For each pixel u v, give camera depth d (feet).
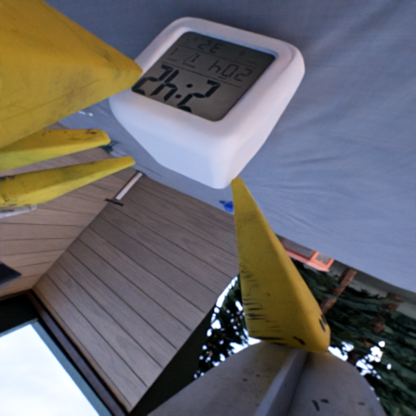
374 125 0.275
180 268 3.291
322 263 5.708
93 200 3.951
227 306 23.081
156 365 2.861
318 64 0.229
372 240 0.852
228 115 0.191
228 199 1.681
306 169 0.495
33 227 3.215
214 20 0.235
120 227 4.007
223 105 0.201
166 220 3.727
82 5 0.308
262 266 0.217
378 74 0.210
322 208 0.741
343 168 0.415
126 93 0.210
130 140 1.160
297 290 0.181
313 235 1.459
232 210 1.810
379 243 0.847
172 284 3.233
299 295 0.177
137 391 2.813
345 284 16.122
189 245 3.394
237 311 23.312
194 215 3.581
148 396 3.189
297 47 0.221
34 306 3.864
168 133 0.216
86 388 2.957
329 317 15.535
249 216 0.284
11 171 2.435
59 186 0.382
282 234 2.535
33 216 3.085
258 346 0.194
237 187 0.357
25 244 3.304
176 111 0.199
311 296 0.219
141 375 2.874
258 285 0.206
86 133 0.247
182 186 2.451
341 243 1.254
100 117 0.953
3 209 0.400
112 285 3.570
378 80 0.216
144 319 3.175
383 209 0.515
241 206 0.312
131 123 0.235
